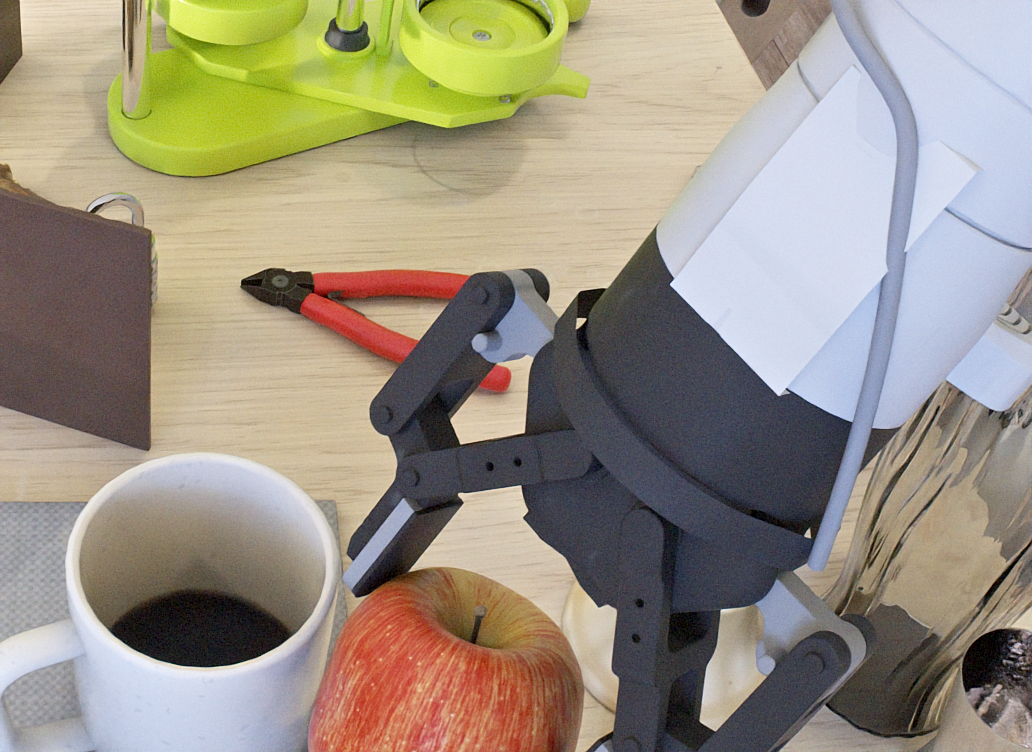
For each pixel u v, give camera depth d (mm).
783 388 311
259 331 651
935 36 294
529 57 715
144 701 421
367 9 803
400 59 771
